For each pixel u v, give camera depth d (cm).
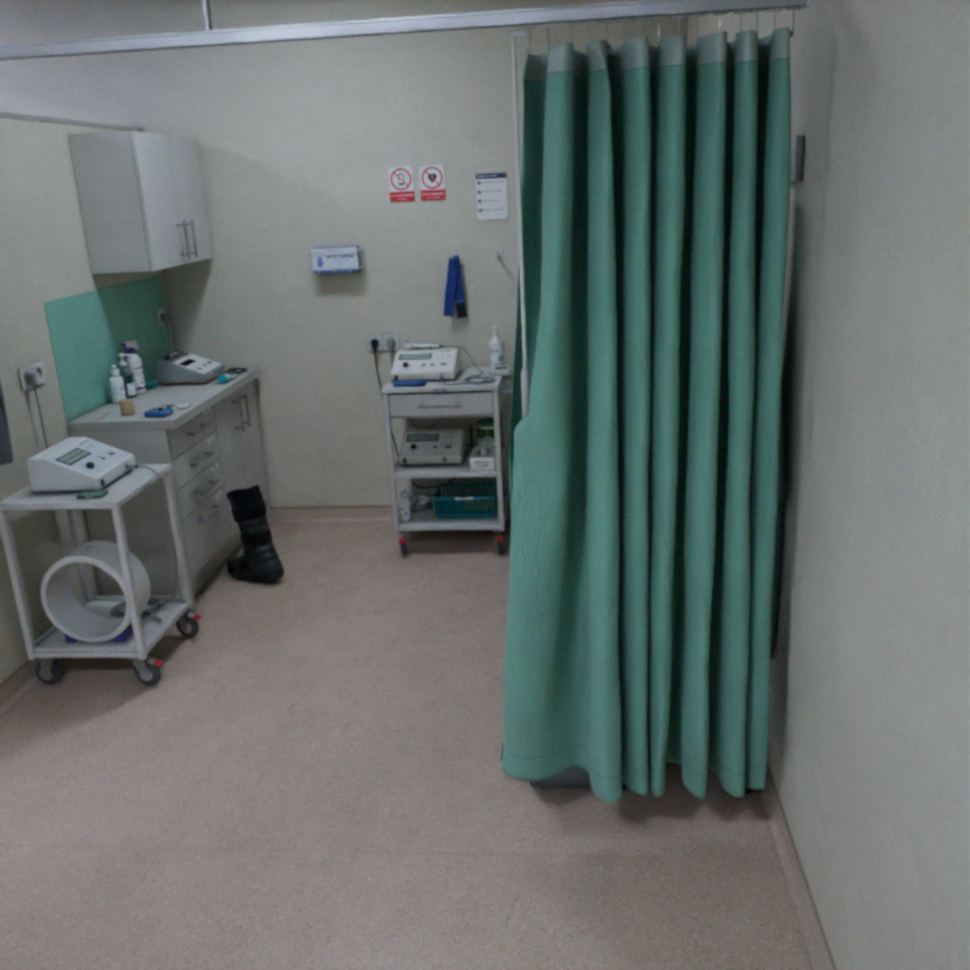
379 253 459.8
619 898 231.8
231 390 438.9
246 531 421.1
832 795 198.5
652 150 208.1
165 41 200.5
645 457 214.2
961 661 129.8
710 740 248.3
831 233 190.8
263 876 245.4
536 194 212.1
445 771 285.3
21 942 227.6
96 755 302.7
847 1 176.8
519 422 219.7
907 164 146.9
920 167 141.5
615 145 207.9
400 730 308.0
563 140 193.6
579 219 213.4
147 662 340.1
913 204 144.7
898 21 149.7
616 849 248.7
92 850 258.5
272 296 470.9
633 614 227.5
